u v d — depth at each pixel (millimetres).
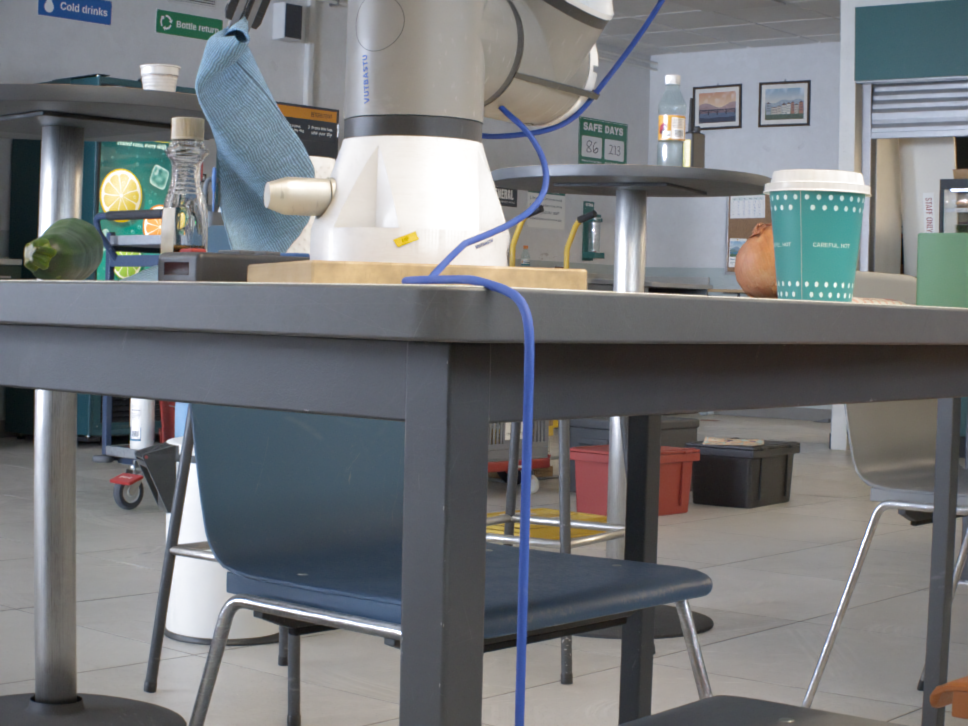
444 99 1076
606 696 3281
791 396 1058
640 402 932
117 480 5704
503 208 11892
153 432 5963
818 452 9405
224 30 1349
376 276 1020
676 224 13021
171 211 1364
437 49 1073
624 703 2079
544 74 1176
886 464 3042
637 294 850
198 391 925
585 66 1220
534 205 1091
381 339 780
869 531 2912
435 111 1074
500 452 6712
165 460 3660
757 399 1027
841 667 3585
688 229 12952
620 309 838
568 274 1064
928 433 3201
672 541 5576
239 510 1895
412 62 1070
